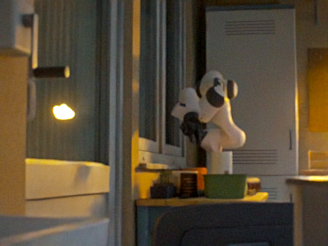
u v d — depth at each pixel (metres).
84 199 2.081
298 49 4.296
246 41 3.946
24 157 1.446
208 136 3.437
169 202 2.417
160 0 3.275
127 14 2.490
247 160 3.888
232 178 2.482
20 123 1.426
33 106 1.545
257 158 3.878
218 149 3.439
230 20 3.975
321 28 4.277
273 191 3.844
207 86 3.035
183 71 3.920
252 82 3.920
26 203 1.615
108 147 2.336
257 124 3.894
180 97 2.870
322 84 4.230
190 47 3.979
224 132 3.403
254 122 3.899
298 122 4.259
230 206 1.552
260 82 3.910
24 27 1.303
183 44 3.933
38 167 1.664
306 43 4.289
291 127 3.853
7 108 1.359
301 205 0.810
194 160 4.034
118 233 2.389
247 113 3.911
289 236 1.625
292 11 3.906
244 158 3.893
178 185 2.941
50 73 1.273
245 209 1.563
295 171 3.828
